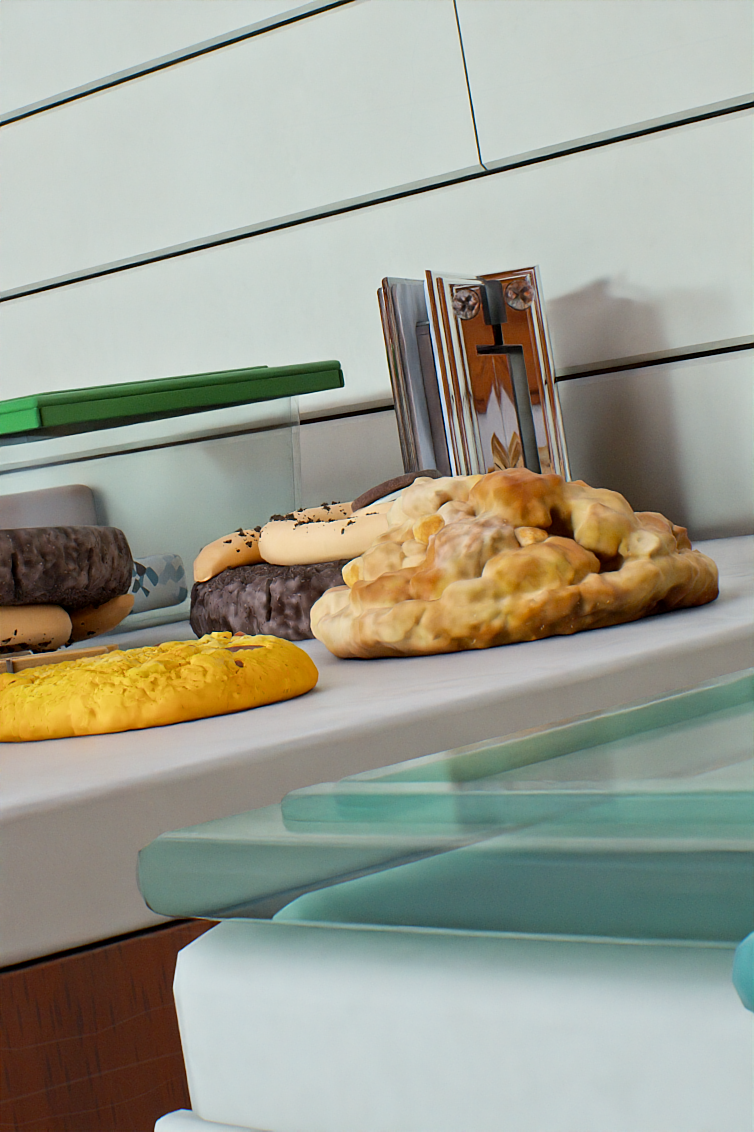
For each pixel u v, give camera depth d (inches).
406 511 22.49
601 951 10.23
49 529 25.83
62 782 16.20
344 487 36.68
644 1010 9.80
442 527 21.90
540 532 21.51
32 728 19.08
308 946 11.54
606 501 21.76
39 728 19.06
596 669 18.61
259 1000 11.60
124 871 15.90
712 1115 9.50
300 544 25.81
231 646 19.92
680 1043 9.60
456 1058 10.60
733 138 30.61
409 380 29.58
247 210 37.76
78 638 27.96
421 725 17.50
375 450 36.10
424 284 29.55
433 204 34.74
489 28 33.61
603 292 32.49
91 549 26.16
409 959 10.96
